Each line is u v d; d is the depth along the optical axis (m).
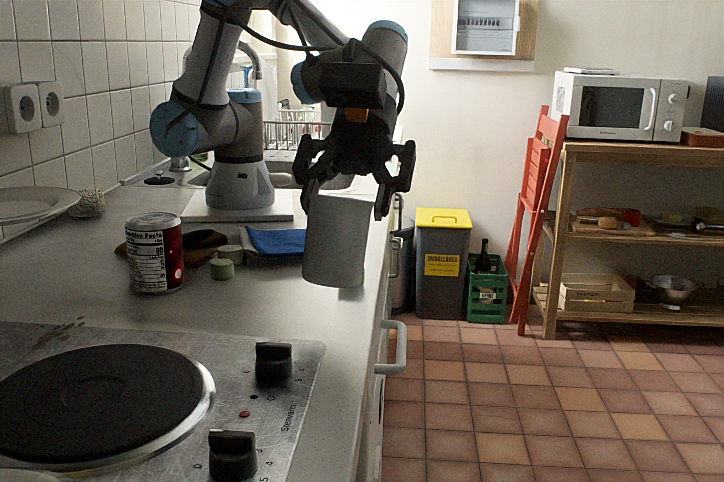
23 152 0.997
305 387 0.561
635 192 2.918
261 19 2.725
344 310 0.735
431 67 2.796
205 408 0.515
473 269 3.096
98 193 1.108
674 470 1.849
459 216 2.841
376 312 0.761
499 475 1.824
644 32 2.705
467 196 2.989
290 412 0.522
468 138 2.907
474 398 2.228
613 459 1.900
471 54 2.779
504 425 2.070
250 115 1.086
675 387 2.315
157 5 1.494
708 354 2.573
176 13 1.617
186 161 1.523
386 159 0.732
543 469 1.852
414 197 3.011
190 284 0.803
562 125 2.418
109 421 0.482
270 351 0.572
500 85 2.824
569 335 2.730
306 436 0.497
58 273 0.830
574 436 2.014
